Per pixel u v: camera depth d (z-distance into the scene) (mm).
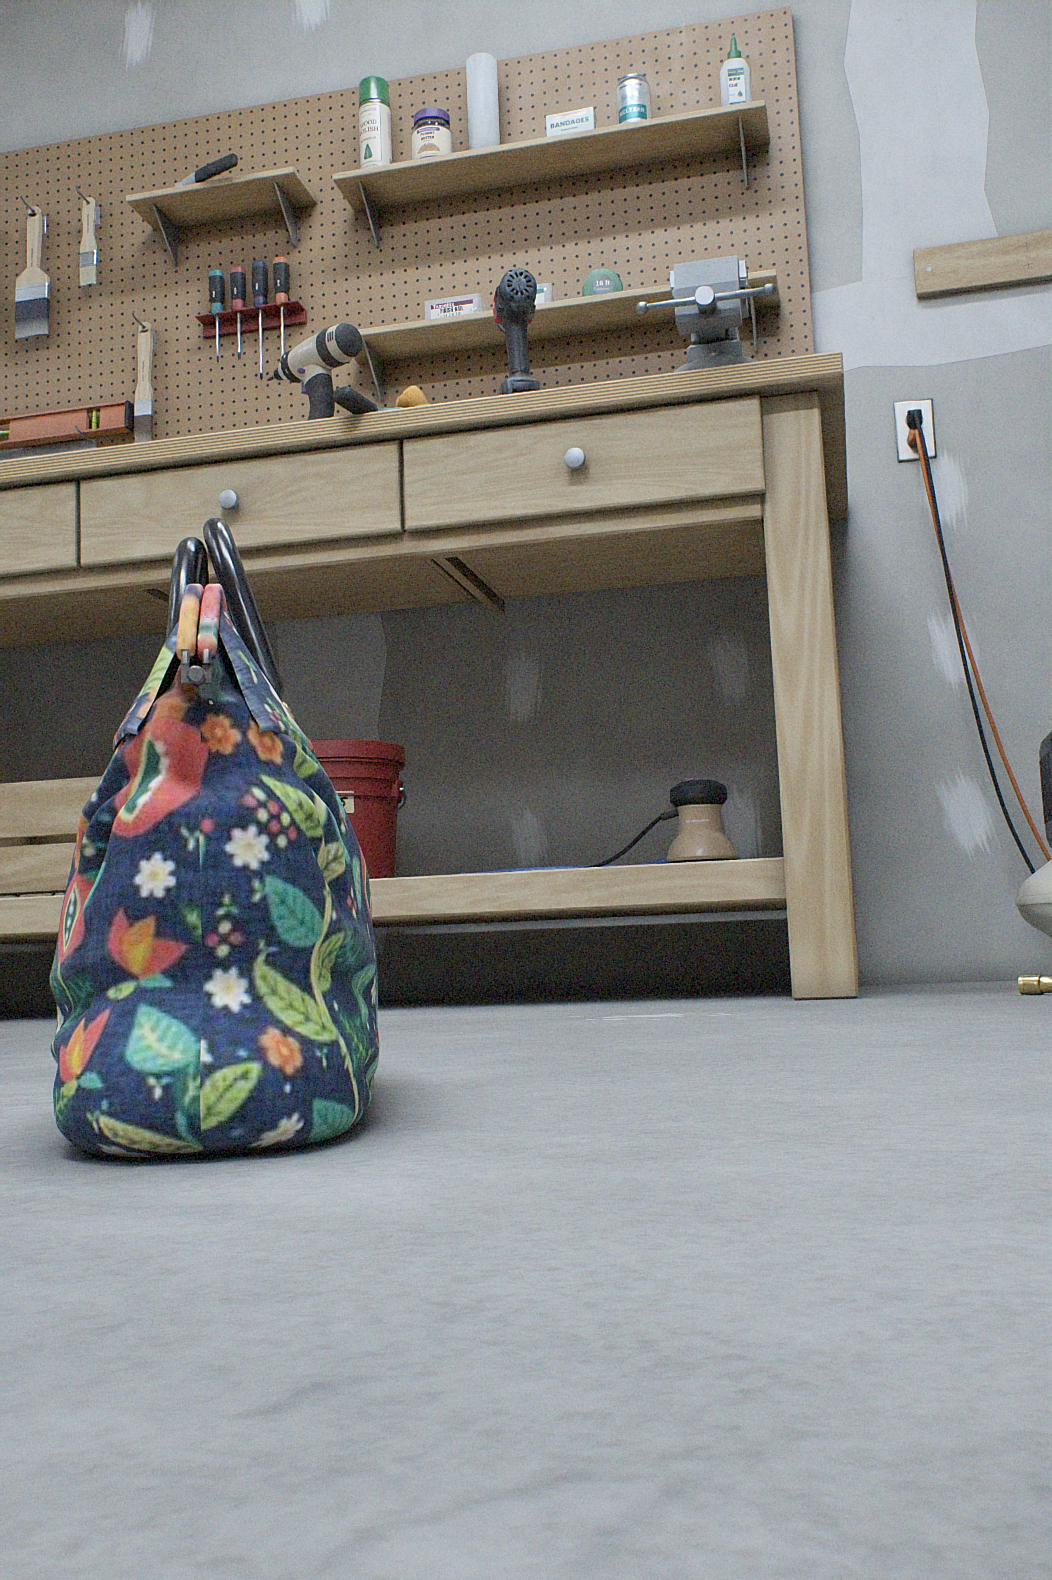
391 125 2964
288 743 595
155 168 3086
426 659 2849
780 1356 257
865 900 2602
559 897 2099
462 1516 189
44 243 3132
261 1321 297
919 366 2681
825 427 2202
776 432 2056
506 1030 1456
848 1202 409
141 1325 298
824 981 1960
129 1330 294
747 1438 215
